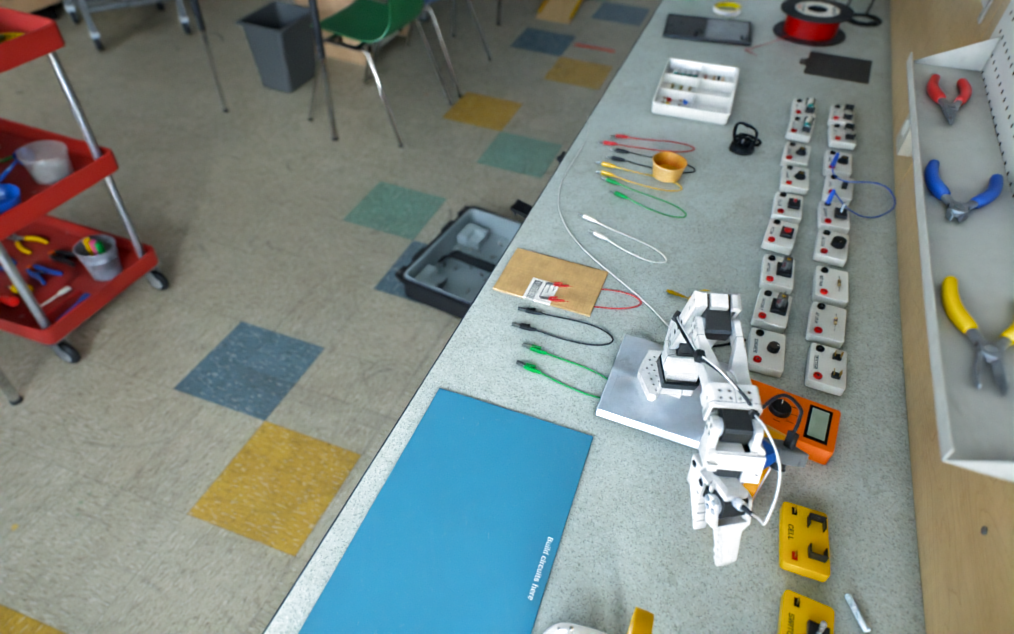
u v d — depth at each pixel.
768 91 1.784
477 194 2.765
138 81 3.343
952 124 0.925
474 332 1.104
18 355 2.050
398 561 0.814
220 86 3.091
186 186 2.721
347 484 1.760
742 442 0.701
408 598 0.783
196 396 1.956
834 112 1.668
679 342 0.880
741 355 0.753
